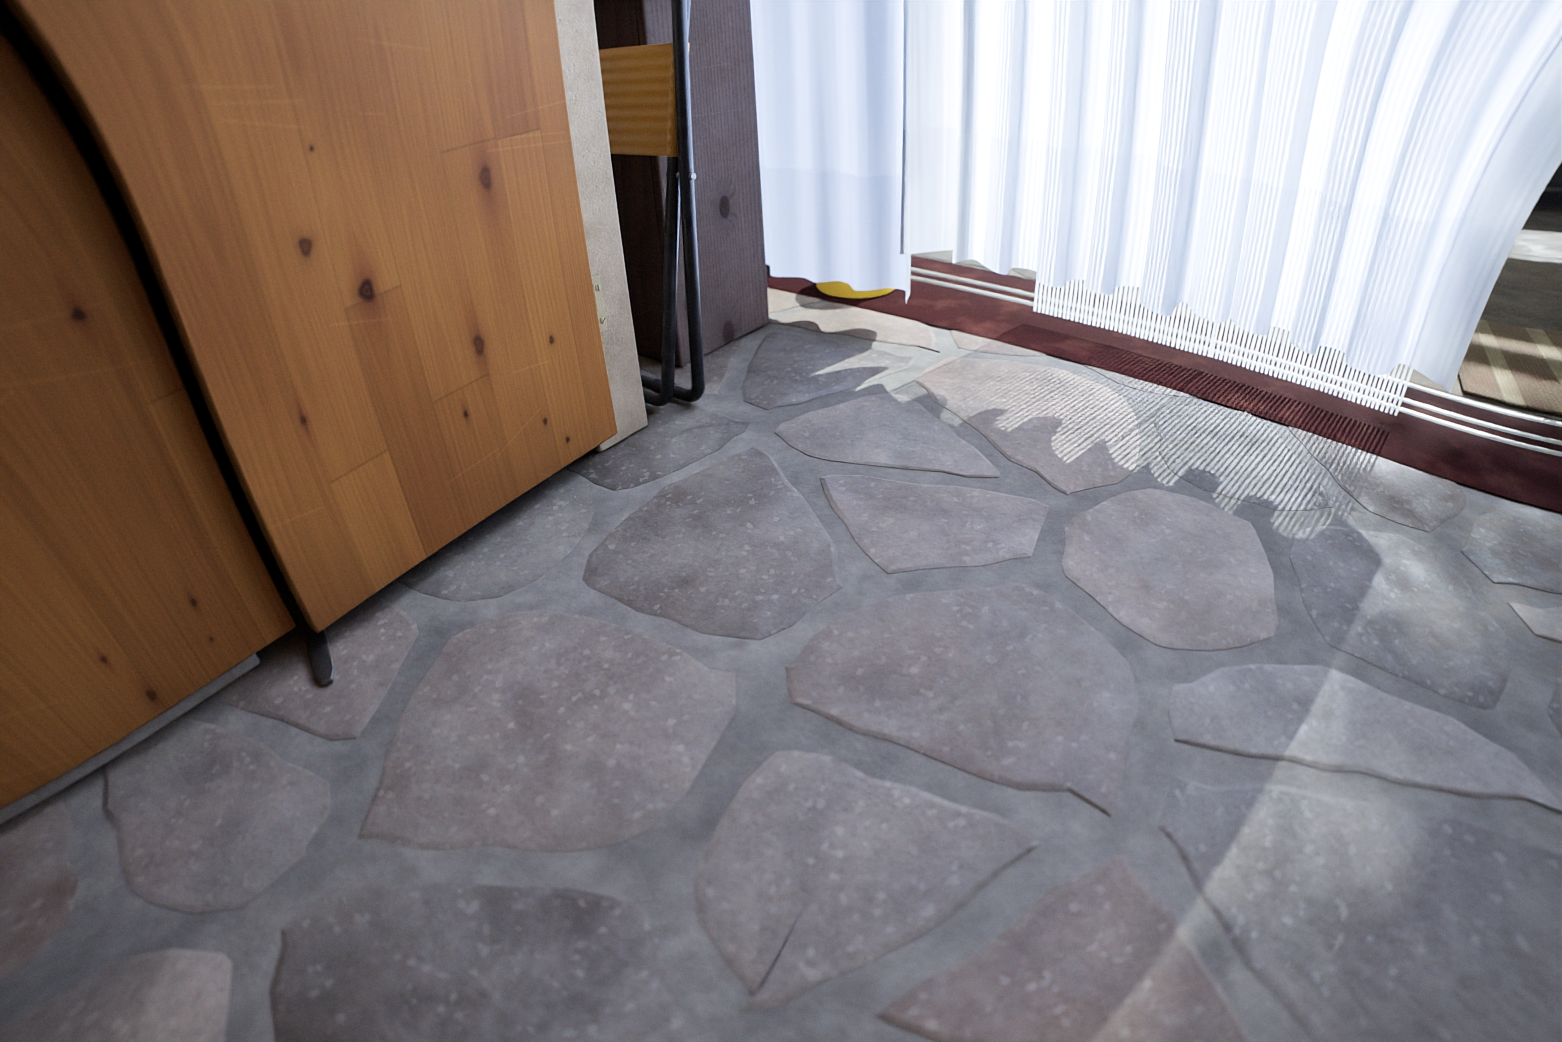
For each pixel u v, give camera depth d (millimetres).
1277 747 479
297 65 433
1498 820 407
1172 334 1073
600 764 512
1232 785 461
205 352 448
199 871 425
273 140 439
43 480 404
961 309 1162
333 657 600
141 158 376
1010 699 542
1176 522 702
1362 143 609
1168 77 701
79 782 484
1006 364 1002
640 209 930
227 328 456
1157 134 800
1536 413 864
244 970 374
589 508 769
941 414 898
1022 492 759
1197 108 688
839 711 543
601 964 392
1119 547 677
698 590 659
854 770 501
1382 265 647
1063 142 807
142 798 471
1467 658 521
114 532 448
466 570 694
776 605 639
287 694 564
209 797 475
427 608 653
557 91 625
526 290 675
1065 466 792
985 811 467
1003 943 391
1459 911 363
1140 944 379
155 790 478
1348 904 375
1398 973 341
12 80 343
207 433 982
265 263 466
